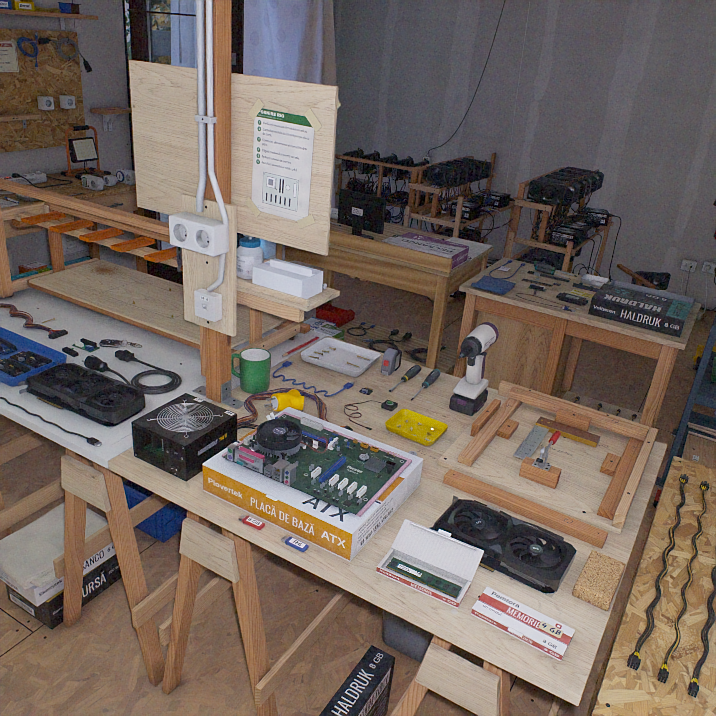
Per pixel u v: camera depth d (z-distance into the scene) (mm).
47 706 1770
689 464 1631
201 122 1387
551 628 1088
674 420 3454
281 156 1387
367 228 3179
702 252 4924
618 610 2242
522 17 5003
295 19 4657
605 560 1226
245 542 1474
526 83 5148
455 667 1213
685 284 5057
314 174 1362
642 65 4714
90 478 1624
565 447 1596
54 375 1665
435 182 4728
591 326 2648
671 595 1227
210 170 1421
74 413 1579
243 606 1508
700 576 1279
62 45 3686
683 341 2502
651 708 1010
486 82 5297
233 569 1455
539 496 1414
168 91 1481
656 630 1149
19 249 3846
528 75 5121
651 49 4653
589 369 3925
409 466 1380
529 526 1282
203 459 1412
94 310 2071
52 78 3693
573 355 3196
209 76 1341
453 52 5347
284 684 1890
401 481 1332
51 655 1911
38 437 2428
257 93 1366
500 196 5008
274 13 4668
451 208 4667
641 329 2577
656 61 4662
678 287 5090
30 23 3521
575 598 1175
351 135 6054
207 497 1343
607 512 1359
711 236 4858
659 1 4533
